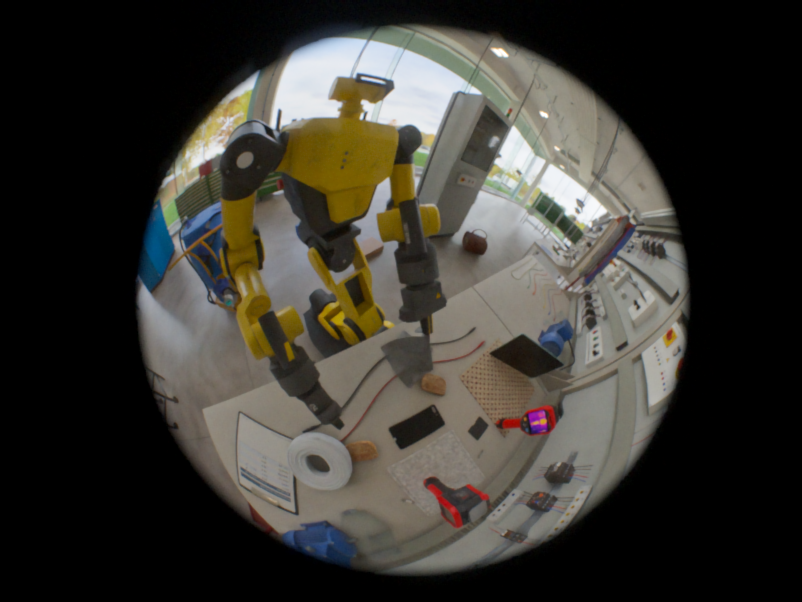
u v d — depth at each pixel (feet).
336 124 0.495
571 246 31.118
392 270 5.841
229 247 0.683
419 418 1.320
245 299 0.694
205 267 1.544
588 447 0.437
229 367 2.244
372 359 1.575
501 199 28.138
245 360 2.602
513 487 0.674
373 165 0.909
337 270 1.698
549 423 0.826
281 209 6.482
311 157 0.565
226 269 0.702
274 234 5.296
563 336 2.026
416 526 0.489
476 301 2.498
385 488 0.802
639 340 0.555
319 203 0.900
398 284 5.534
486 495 0.452
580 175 16.978
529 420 1.017
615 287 1.750
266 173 0.483
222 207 0.425
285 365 0.649
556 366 1.505
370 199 1.219
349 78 0.269
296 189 0.771
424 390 1.489
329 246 1.343
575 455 0.491
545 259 13.380
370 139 0.696
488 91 8.811
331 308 3.142
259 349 0.622
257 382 2.478
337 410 0.812
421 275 1.007
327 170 0.682
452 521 0.322
